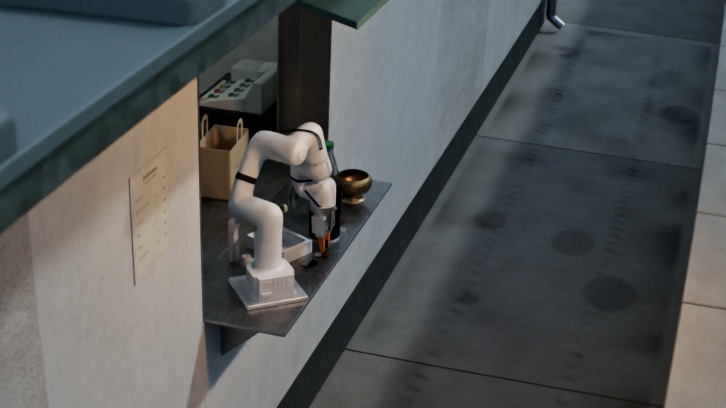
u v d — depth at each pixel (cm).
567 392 497.8
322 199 378.9
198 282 349.1
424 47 567.3
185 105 318.8
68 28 74.0
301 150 358.8
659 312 556.9
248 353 401.8
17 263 249.7
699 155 720.4
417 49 554.7
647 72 846.7
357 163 490.4
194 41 74.6
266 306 364.9
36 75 66.6
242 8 81.1
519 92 800.3
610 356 522.8
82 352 285.4
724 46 545.9
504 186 671.1
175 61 77.4
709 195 402.3
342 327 510.8
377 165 521.5
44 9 76.8
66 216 266.9
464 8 639.7
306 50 432.6
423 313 549.6
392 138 538.5
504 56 786.4
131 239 301.3
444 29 601.8
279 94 444.3
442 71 613.8
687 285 347.8
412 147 578.7
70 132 61.7
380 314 547.6
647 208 653.4
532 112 769.8
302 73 436.9
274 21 511.1
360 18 293.6
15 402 257.8
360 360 514.1
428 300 559.9
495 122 752.5
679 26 947.0
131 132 291.0
